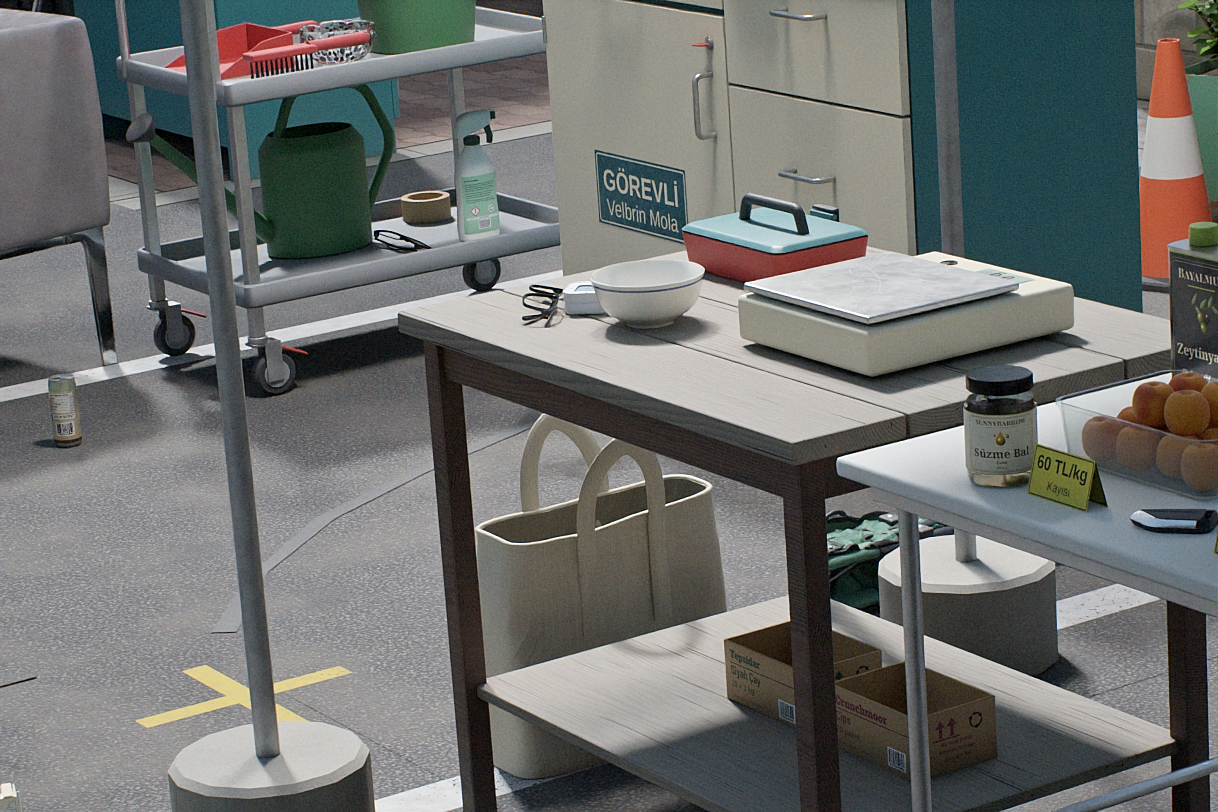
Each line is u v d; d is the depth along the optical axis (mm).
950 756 4108
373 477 6265
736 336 4169
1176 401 3466
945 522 3546
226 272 4315
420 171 8939
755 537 5769
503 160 9004
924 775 3724
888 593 5041
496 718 4804
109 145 9586
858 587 5404
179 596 5674
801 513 3769
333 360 7106
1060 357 3975
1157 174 7208
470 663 4505
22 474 6441
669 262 4306
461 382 4368
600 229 6573
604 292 4212
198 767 4467
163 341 7198
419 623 5459
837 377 3957
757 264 4379
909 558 3658
